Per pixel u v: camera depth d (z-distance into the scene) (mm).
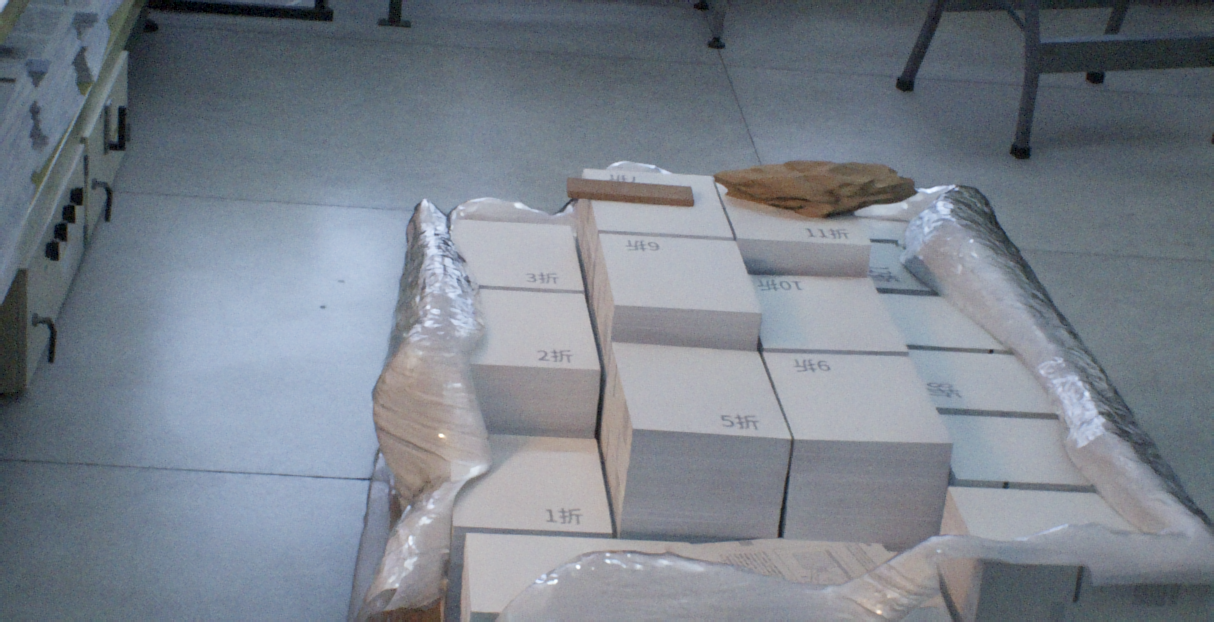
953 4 6143
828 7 7059
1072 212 5470
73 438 3930
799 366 3034
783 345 3096
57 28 4379
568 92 6019
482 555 2772
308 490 3826
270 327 4437
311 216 5013
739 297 3113
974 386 3136
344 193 5166
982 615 2696
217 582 3522
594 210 3382
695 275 3175
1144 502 2784
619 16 6758
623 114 5884
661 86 6141
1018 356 3248
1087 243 5277
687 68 6319
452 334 3091
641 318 3060
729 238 3328
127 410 4048
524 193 5268
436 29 6464
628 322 3061
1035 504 2818
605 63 6296
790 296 3261
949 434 2985
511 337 3156
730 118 5930
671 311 3060
